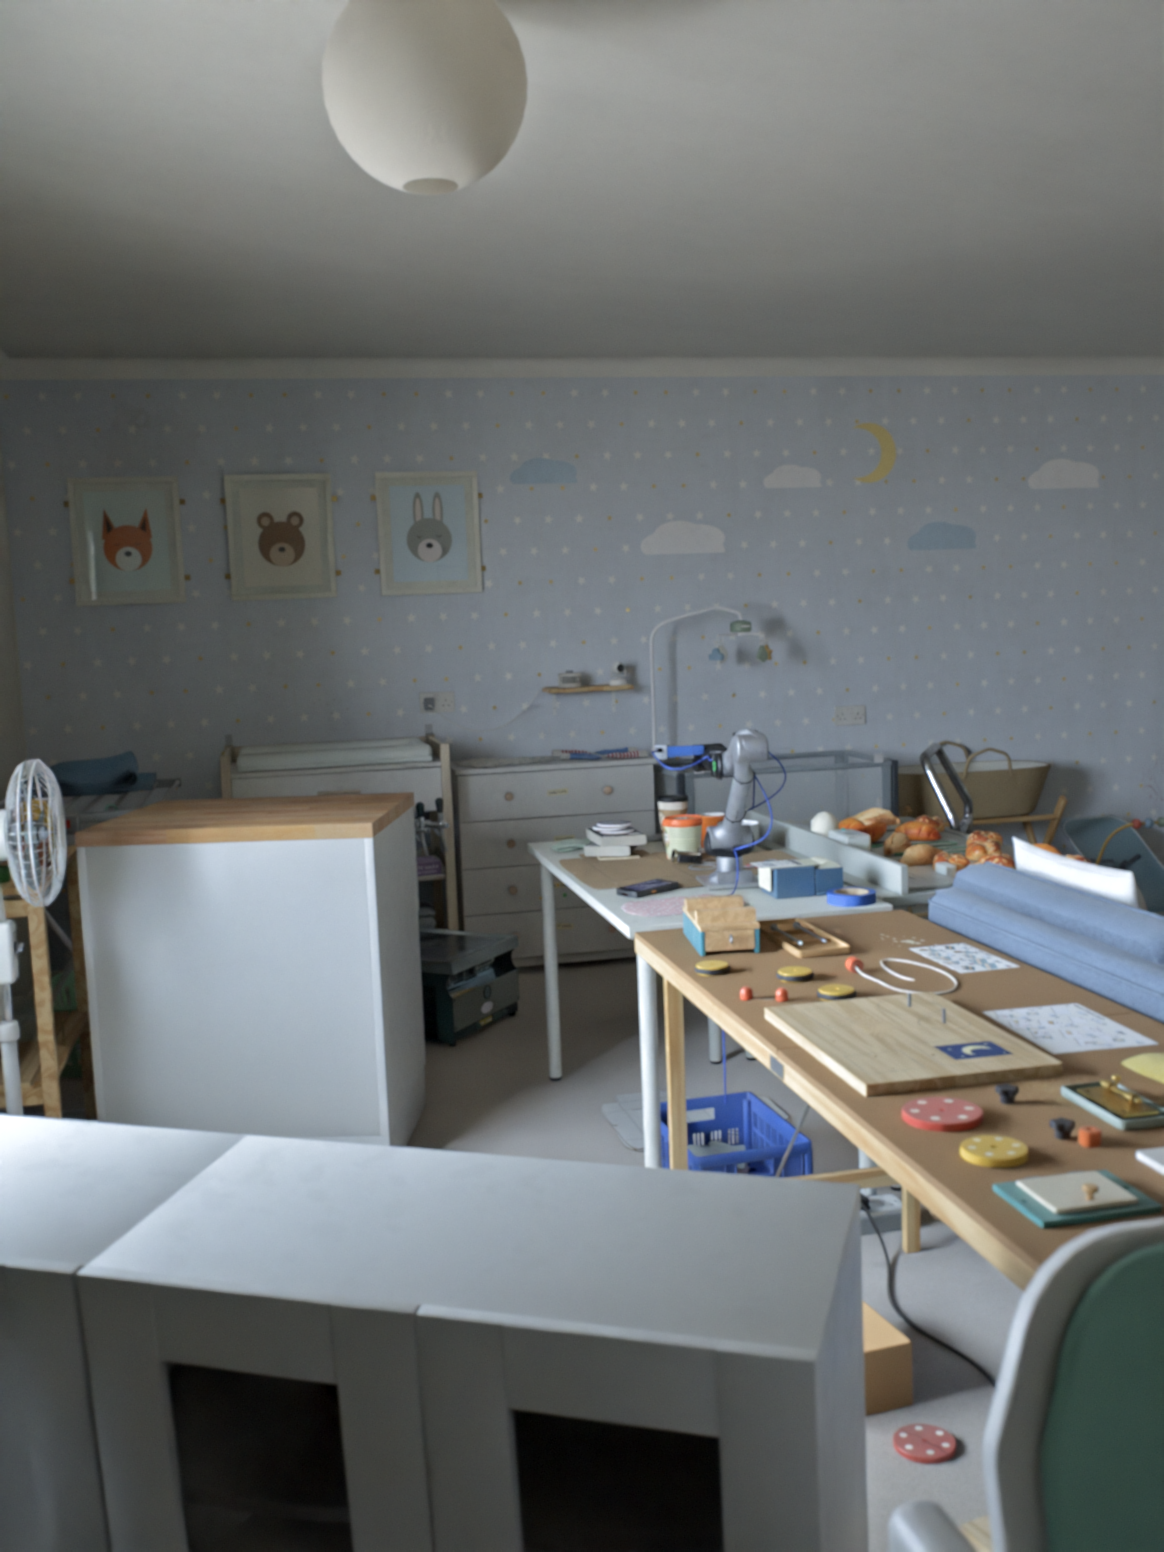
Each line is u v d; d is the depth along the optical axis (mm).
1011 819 6194
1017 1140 1773
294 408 5781
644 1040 3222
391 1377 1388
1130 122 3290
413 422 5882
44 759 5720
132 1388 1488
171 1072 3700
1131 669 6661
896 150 3425
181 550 5726
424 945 5109
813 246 4291
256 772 5351
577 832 5773
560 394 5994
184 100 2928
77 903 4175
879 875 3500
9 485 5592
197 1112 3709
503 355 5831
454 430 5919
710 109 3099
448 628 5996
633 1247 1470
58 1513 1551
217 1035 3683
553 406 5993
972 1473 2348
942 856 3647
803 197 3781
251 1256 1498
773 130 3249
